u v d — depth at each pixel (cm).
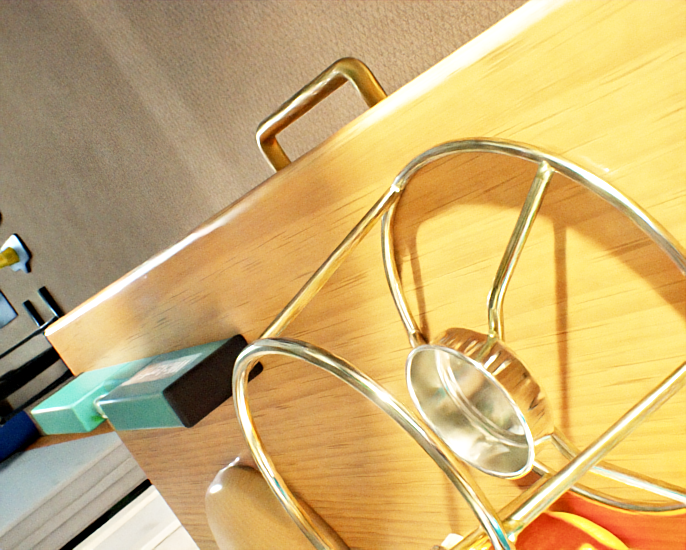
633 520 30.8
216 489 53.0
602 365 27.8
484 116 25.7
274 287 39.2
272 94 179.7
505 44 23.9
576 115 23.5
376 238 32.3
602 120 23.1
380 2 146.8
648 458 28.6
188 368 43.5
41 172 282.8
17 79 258.6
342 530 48.0
